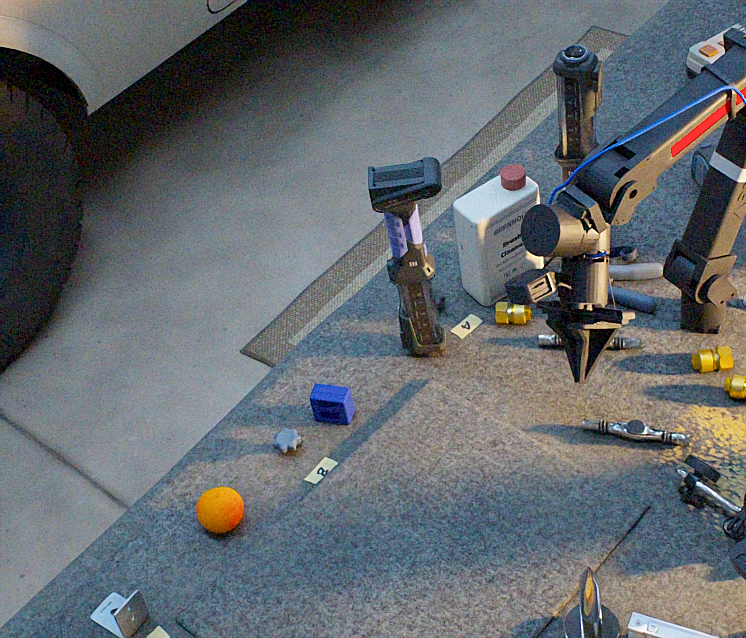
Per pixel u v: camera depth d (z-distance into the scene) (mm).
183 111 3829
